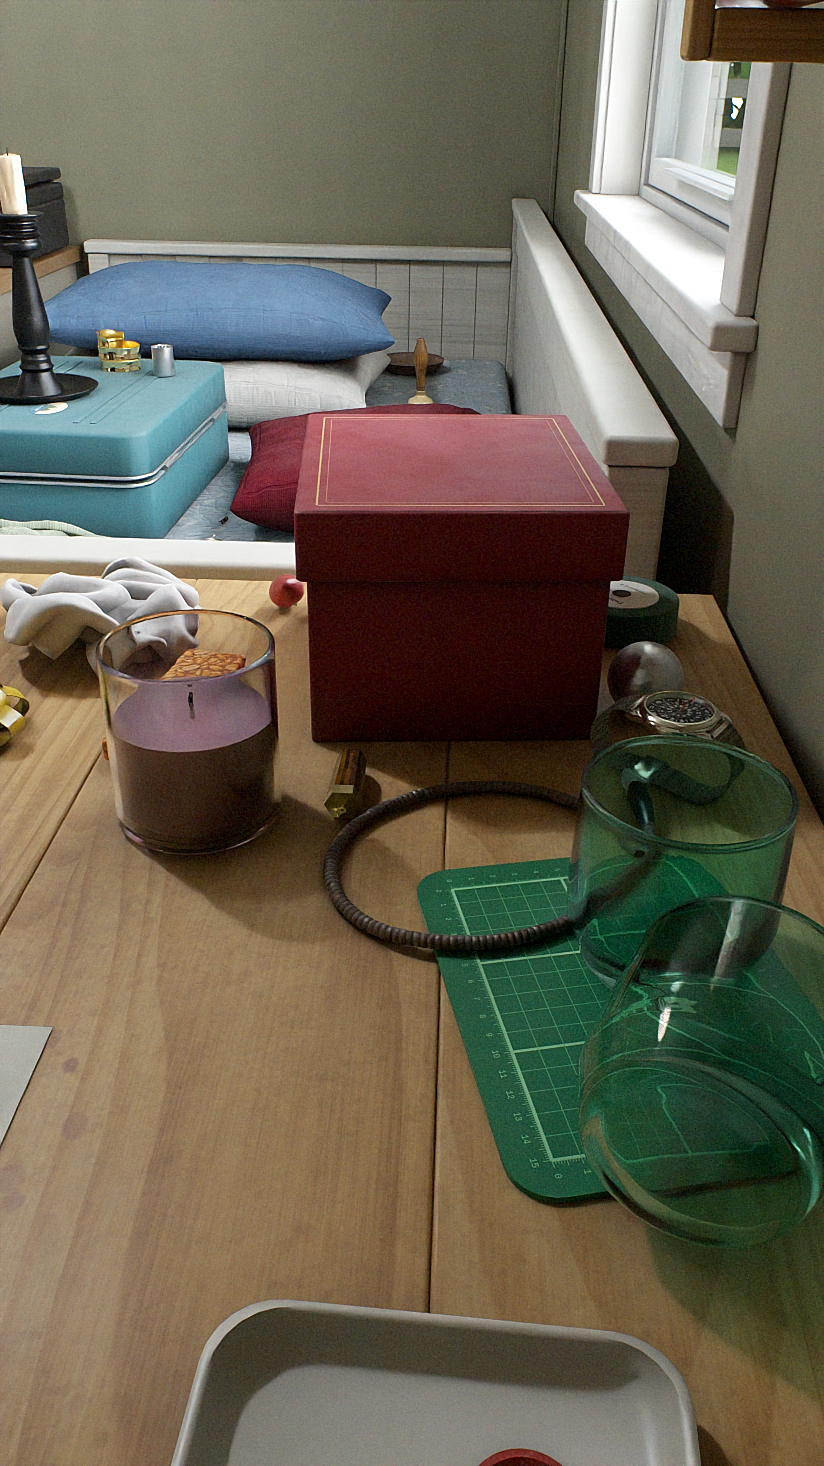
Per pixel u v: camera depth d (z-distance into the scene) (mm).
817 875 529
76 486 1500
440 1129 396
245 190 2582
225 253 2592
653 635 736
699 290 880
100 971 464
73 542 896
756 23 446
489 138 2511
